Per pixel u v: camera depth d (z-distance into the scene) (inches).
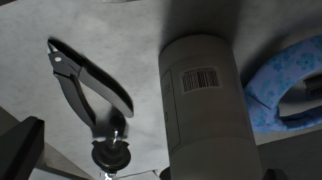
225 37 12.87
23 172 3.68
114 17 11.71
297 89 15.78
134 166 20.15
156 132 17.50
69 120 16.06
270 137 18.99
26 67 13.15
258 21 12.39
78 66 12.92
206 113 10.88
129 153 17.06
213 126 10.65
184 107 11.26
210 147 10.33
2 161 3.49
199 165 10.19
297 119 16.38
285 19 12.42
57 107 15.23
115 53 13.02
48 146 90.12
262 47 13.45
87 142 17.68
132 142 18.05
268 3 11.79
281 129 15.35
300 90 15.86
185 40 12.44
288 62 12.85
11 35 11.86
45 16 11.39
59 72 13.08
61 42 12.35
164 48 13.04
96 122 16.37
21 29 11.71
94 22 11.79
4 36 11.87
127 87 14.60
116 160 16.60
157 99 15.41
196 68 11.76
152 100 15.44
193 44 12.28
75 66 12.91
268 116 14.26
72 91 13.90
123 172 20.63
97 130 16.90
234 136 10.56
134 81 14.34
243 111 11.35
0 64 12.89
